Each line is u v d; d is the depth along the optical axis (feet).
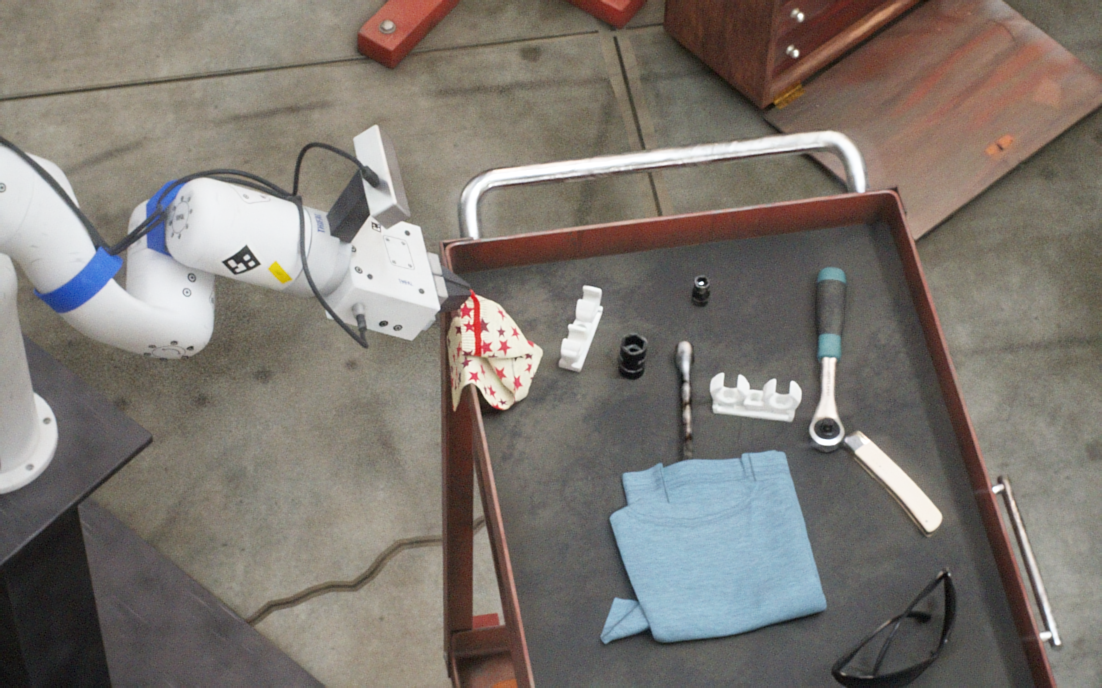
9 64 12.900
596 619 8.087
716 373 8.615
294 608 11.225
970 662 8.033
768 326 8.727
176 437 11.699
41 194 7.663
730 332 8.709
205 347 11.976
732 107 12.853
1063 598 11.341
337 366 11.935
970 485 8.394
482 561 11.377
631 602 8.091
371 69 12.936
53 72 12.877
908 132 12.709
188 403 11.802
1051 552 11.469
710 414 8.524
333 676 11.046
